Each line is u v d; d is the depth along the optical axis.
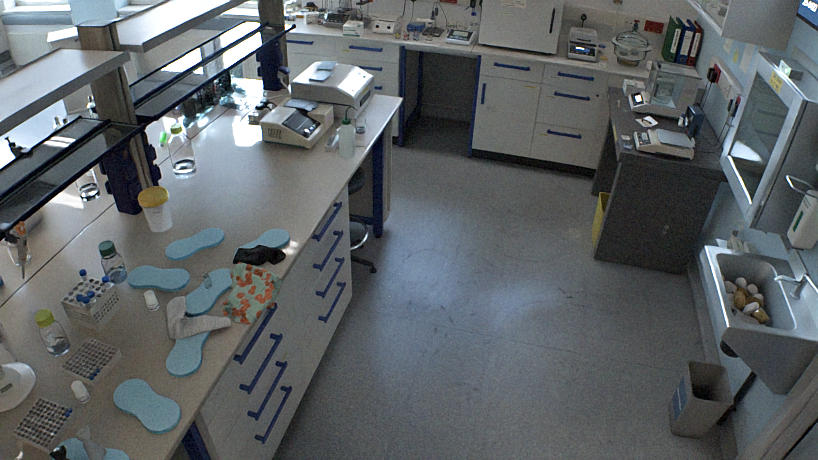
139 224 1.942
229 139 2.504
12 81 1.438
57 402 1.290
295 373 2.142
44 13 5.251
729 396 2.108
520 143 4.031
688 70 3.100
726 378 2.182
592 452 2.212
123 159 1.849
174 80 2.119
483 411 2.384
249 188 2.164
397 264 3.194
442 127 4.696
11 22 5.401
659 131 2.818
